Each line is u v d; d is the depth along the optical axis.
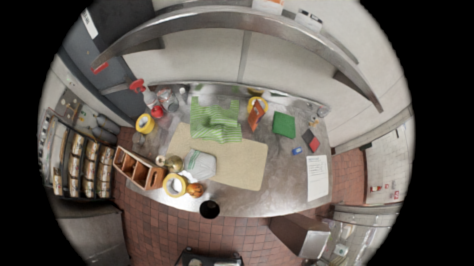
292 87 0.523
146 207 1.099
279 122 0.586
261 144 0.545
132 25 0.115
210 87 0.592
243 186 0.472
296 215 0.891
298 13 0.110
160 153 0.514
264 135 0.568
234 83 0.563
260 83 0.553
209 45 0.363
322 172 0.492
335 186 1.233
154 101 0.535
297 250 0.433
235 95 0.640
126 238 0.767
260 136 0.565
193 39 0.330
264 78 0.513
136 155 0.409
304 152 0.539
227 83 0.561
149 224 0.999
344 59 0.081
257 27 0.101
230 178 0.484
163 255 0.796
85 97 0.527
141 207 1.085
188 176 0.483
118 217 0.775
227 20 0.096
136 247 0.740
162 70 0.489
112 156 1.134
